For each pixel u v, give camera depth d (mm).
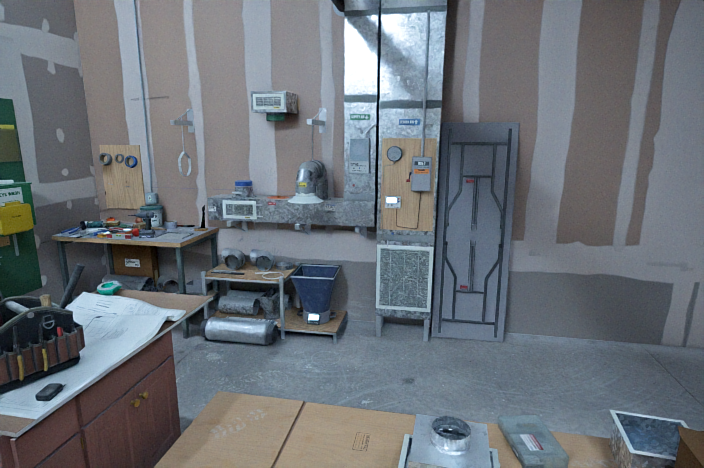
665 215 3458
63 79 3923
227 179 4090
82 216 4213
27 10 3550
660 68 3248
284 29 3694
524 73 3425
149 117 4100
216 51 3844
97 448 1737
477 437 1720
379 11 3307
